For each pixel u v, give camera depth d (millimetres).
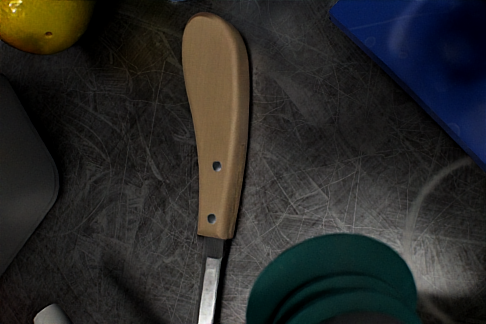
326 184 243
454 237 214
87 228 315
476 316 208
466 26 205
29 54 352
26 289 342
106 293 305
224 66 254
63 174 328
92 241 312
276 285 86
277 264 87
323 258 85
